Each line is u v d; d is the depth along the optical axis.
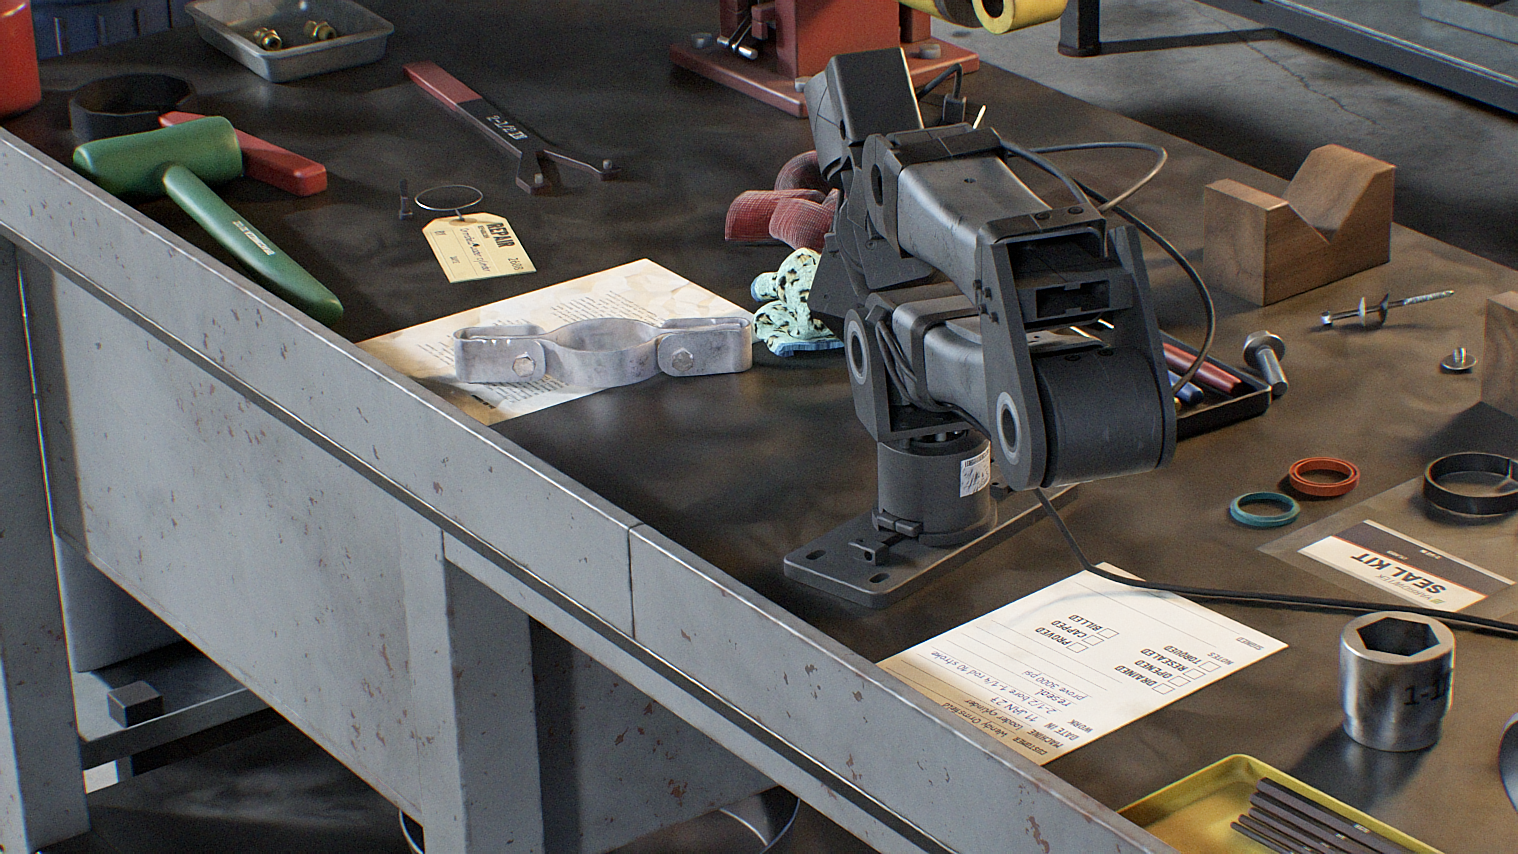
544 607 2.160
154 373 2.714
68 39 3.286
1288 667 1.942
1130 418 1.788
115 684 3.486
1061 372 1.791
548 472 2.032
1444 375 2.282
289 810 3.126
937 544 2.065
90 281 2.503
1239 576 2.041
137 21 3.294
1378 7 5.032
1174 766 1.851
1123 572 2.047
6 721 3.031
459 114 2.787
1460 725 1.879
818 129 2.103
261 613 2.671
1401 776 1.834
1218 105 5.261
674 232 2.548
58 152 2.740
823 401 2.277
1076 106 2.758
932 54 2.817
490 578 2.209
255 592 2.670
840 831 3.064
